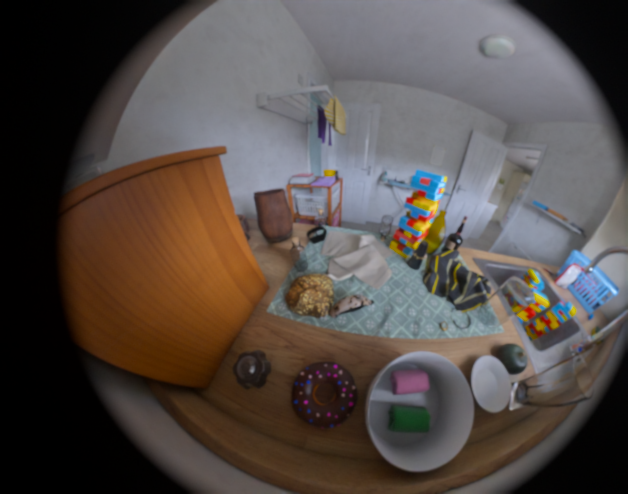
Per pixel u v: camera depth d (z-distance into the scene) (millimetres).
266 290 289
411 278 363
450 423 85
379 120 1583
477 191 1820
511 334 201
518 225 1196
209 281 144
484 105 975
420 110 1384
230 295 184
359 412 129
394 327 250
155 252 71
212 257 148
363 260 392
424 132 1569
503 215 3457
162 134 162
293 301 260
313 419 101
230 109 363
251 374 125
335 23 355
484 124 1228
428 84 1035
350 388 138
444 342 218
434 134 1552
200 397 86
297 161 1111
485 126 1240
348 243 474
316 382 143
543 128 560
